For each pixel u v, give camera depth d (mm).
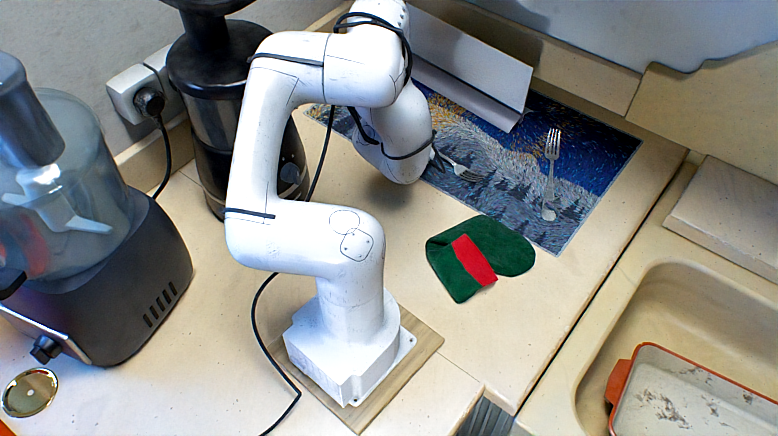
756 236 954
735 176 1033
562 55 1141
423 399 799
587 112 1151
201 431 772
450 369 825
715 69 967
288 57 651
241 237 616
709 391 948
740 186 1019
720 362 993
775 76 916
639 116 1109
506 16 1192
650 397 950
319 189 1027
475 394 804
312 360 741
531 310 883
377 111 797
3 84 758
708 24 959
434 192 1024
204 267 928
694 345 1011
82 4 788
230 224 622
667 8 983
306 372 793
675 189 1059
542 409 813
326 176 1046
